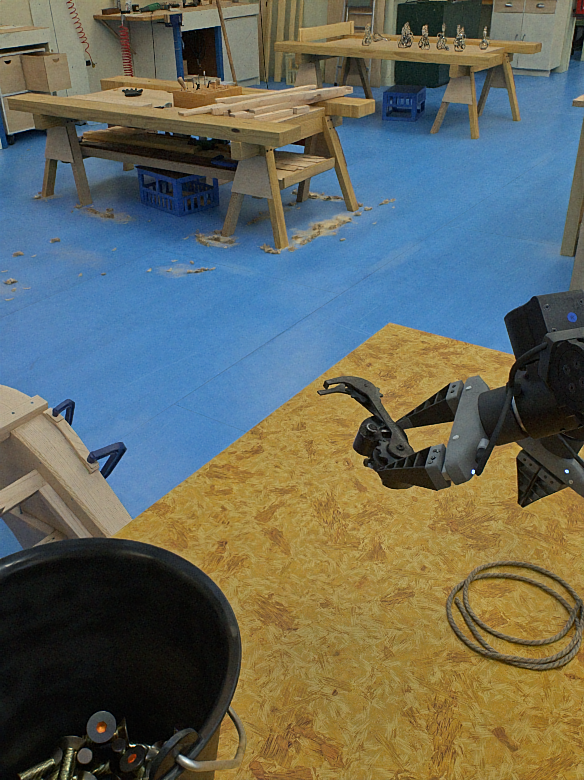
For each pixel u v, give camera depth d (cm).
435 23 835.7
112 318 353.9
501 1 909.1
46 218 486.7
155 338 334.9
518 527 116.9
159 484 244.3
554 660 95.0
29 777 78.9
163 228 464.1
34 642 78.4
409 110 752.5
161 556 75.7
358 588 106.7
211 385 298.2
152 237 450.3
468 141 641.5
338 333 334.9
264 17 917.2
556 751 84.7
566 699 90.4
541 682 92.6
